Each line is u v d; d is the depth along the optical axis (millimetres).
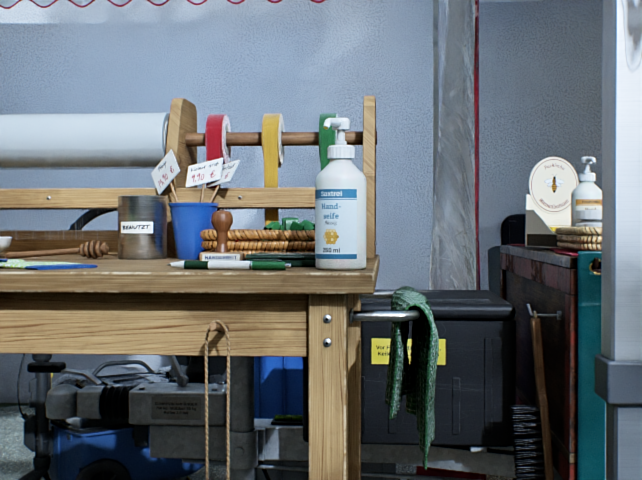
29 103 3979
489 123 3815
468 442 1481
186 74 3919
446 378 1482
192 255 1184
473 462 1538
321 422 881
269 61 3887
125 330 907
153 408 1689
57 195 1282
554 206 1766
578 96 3782
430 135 3836
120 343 908
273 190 1257
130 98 3941
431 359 964
